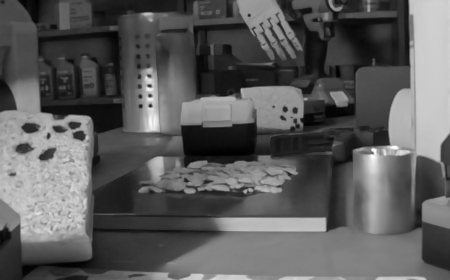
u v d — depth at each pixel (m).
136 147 0.737
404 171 0.322
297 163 0.516
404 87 0.743
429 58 0.342
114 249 0.319
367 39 3.111
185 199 0.393
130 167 0.588
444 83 0.339
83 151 0.289
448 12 0.332
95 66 2.992
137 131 0.908
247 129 0.605
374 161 0.322
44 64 3.063
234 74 1.418
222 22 2.793
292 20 2.729
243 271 0.278
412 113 0.362
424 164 0.354
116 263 0.295
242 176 0.444
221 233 0.344
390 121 0.523
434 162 0.348
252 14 1.232
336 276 0.265
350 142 0.584
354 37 3.123
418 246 0.300
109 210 0.369
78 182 0.277
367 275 0.264
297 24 3.011
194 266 0.288
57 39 3.308
